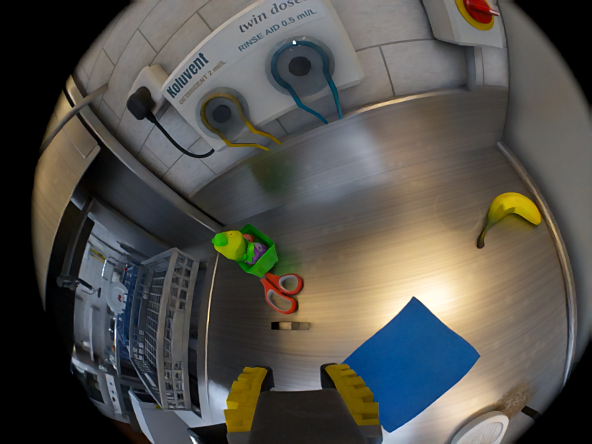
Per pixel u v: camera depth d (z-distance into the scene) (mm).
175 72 114
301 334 263
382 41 162
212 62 120
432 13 89
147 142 253
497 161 249
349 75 154
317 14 92
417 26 127
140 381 739
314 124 276
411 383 152
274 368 244
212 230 472
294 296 304
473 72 142
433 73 192
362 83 226
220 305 362
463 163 287
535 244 152
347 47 126
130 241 541
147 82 127
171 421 347
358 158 329
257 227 437
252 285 354
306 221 379
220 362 282
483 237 203
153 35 73
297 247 355
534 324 101
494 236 204
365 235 309
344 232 329
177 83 126
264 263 323
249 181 366
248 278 368
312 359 234
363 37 160
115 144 190
